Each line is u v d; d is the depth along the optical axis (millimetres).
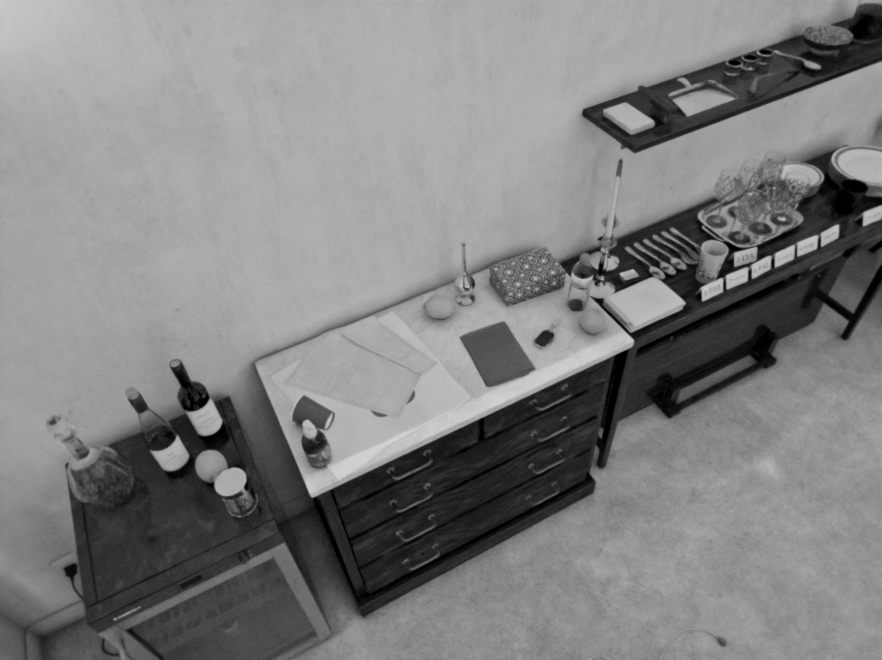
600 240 2056
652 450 2673
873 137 2794
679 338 2507
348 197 1726
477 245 2075
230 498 1587
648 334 2046
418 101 1639
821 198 2453
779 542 2385
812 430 2695
